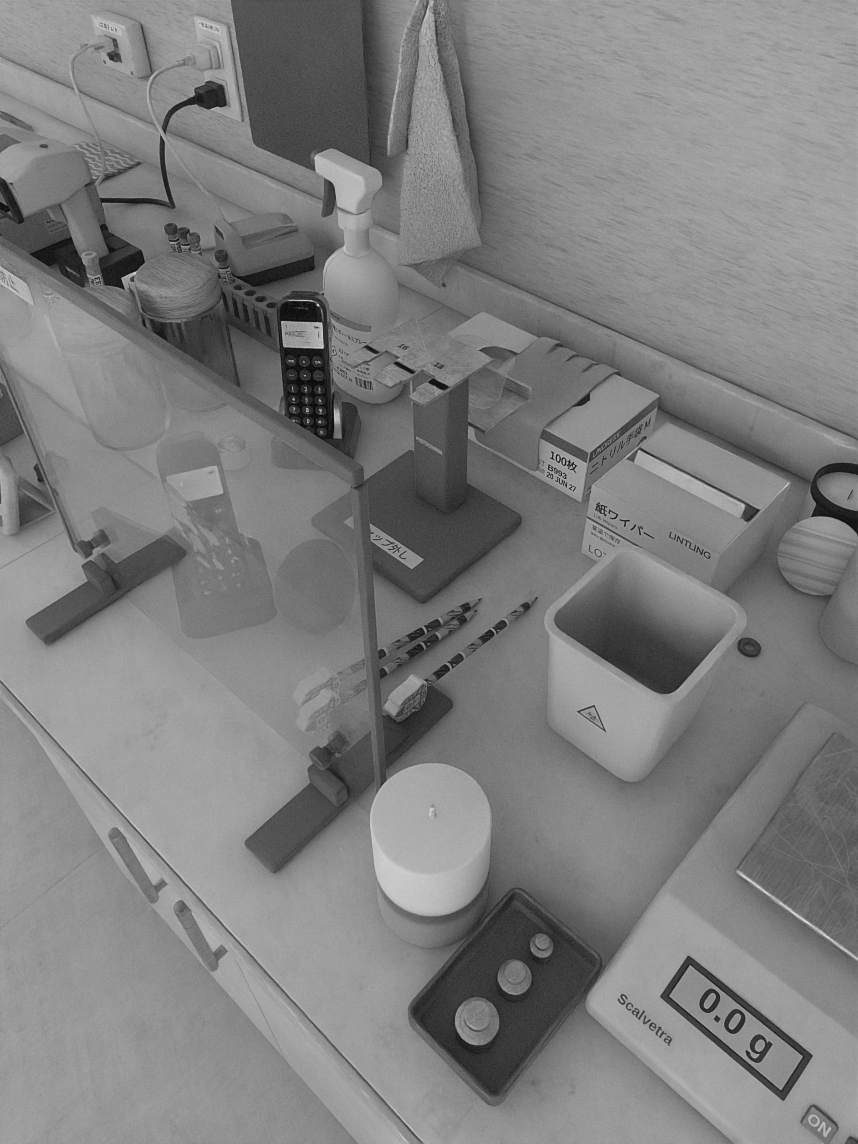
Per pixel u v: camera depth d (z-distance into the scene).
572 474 0.860
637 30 0.780
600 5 0.791
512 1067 0.535
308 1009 0.561
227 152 1.297
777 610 0.780
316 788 0.652
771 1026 0.507
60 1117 1.258
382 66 1.004
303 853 0.631
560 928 0.578
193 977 1.386
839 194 0.739
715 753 0.683
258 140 1.154
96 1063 1.305
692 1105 0.515
